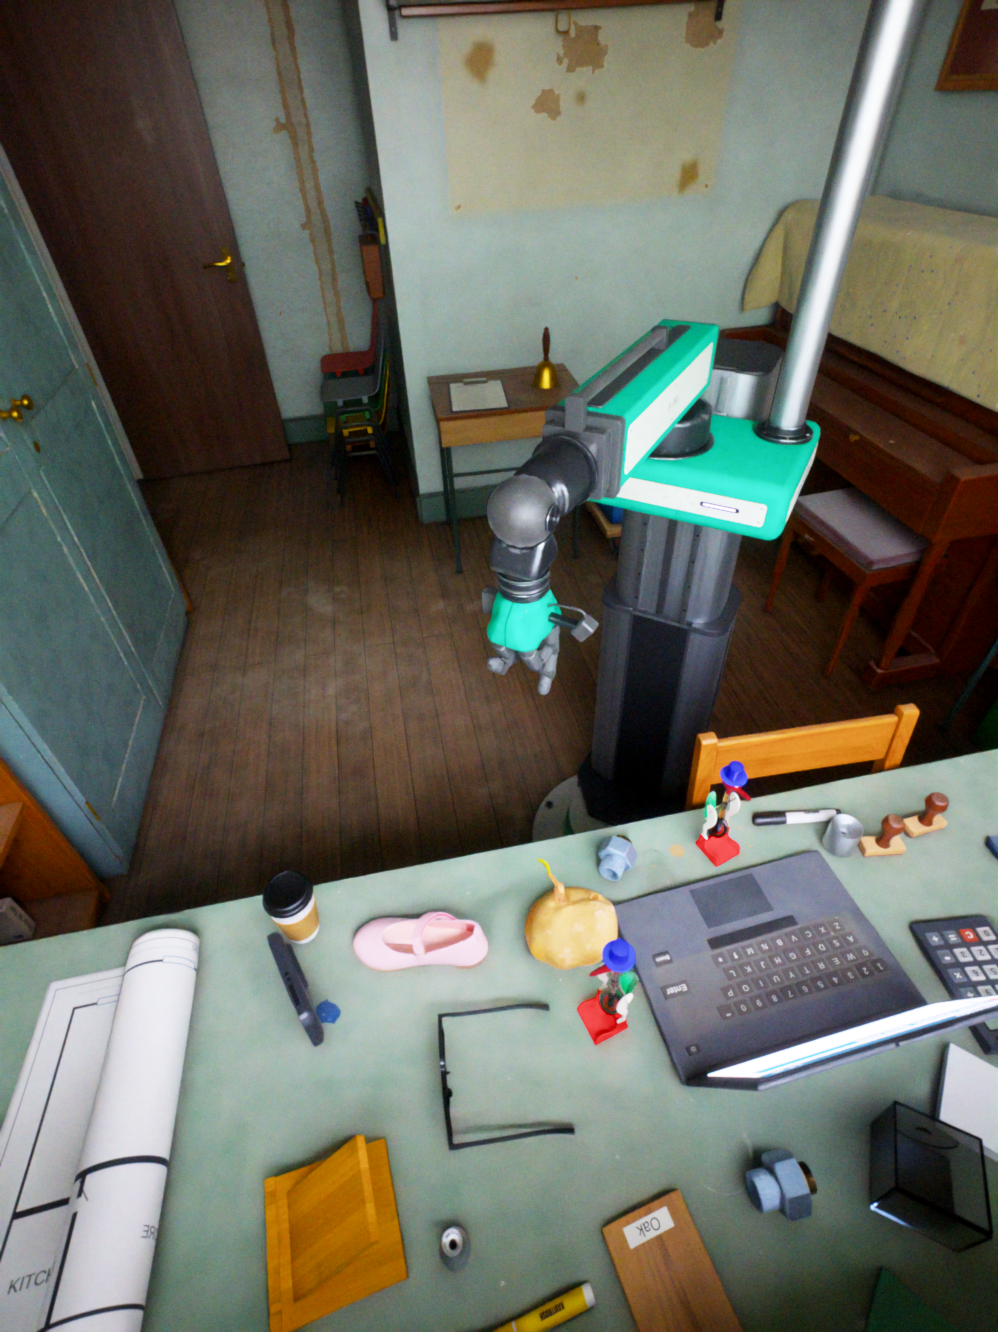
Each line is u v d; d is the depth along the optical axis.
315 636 2.679
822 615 2.644
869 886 0.955
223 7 2.918
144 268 3.195
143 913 1.805
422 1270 0.669
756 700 2.310
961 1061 0.770
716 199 2.667
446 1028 0.836
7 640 1.481
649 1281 0.647
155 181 3.012
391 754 2.196
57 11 2.653
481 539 3.179
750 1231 0.682
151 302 3.285
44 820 1.591
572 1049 0.812
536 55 2.287
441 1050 0.778
